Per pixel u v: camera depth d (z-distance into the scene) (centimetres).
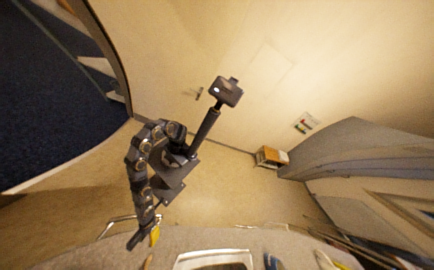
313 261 86.7
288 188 250.6
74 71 188.6
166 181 69.9
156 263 50.9
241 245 67.5
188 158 68.7
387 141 146.4
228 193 180.7
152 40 94.9
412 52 121.3
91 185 113.9
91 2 90.2
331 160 186.1
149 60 107.0
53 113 143.0
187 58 106.0
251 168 238.7
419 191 203.5
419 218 206.2
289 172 231.7
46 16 240.4
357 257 145.0
